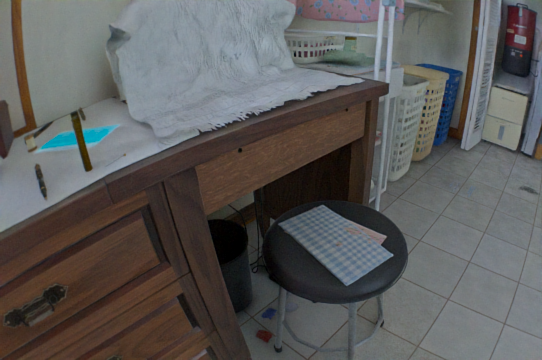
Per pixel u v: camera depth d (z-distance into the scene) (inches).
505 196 67.91
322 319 39.02
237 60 26.54
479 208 63.28
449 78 79.36
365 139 31.47
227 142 16.79
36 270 9.27
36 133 16.45
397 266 24.77
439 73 72.69
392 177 70.96
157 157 13.80
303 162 25.16
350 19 40.52
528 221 59.11
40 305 9.28
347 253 25.33
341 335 36.82
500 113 89.59
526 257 49.29
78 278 11.44
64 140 15.56
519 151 93.30
